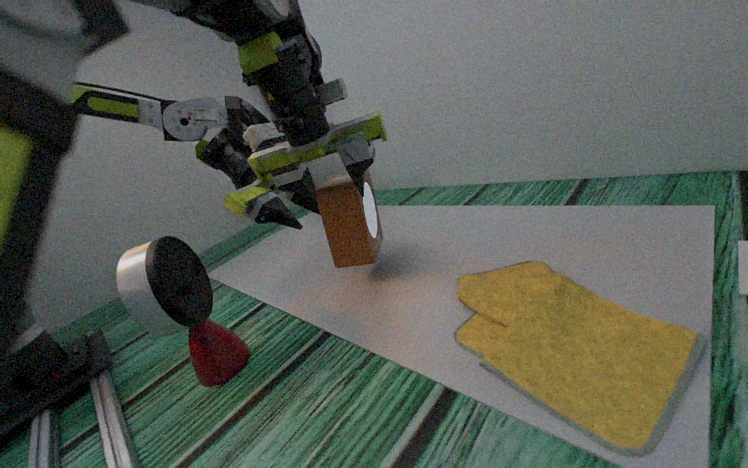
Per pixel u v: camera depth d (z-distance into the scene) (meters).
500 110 0.651
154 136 0.898
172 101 0.465
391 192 0.932
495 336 0.337
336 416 0.318
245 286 0.659
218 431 0.348
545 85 0.579
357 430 0.297
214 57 0.992
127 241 0.871
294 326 0.480
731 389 0.233
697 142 0.489
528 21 0.549
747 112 0.442
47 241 0.763
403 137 0.842
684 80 0.465
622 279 0.355
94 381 0.481
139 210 0.885
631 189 0.524
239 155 0.512
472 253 0.498
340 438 0.295
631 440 0.220
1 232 0.097
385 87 0.801
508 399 0.275
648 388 0.243
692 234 0.383
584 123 0.570
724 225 0.384
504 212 0.587
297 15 0.338
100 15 0.140
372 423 0.299
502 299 0.354
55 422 0.442
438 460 0.252
